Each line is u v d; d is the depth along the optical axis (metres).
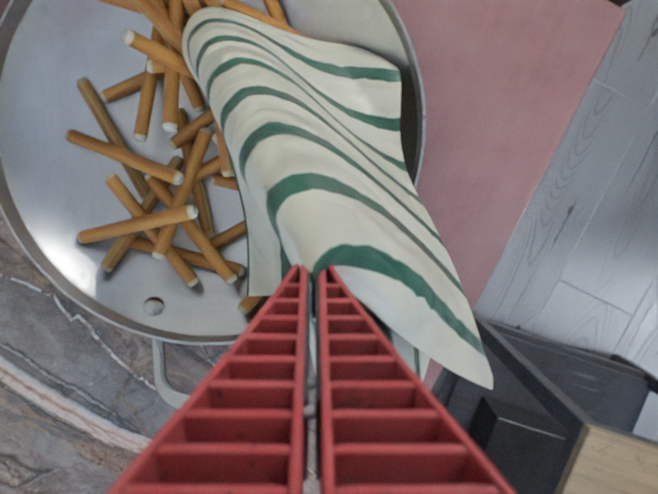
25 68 0.389
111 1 0.379
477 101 0.421
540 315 1.220
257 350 0.129
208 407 0.112
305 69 0.351
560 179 1.181
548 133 0.424
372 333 0.132
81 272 0.403
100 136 0.418
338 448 0.094
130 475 0.087
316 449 0.113
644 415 1.250
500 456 0.999
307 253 0.166
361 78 0.371
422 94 0.367
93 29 0.401
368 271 0.178
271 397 0.112
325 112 0.297
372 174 0.268
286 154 0.201
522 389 1.087
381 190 0.256
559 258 1.203
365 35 0.393
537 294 1.214
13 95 0.389
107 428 0.454
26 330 0.443
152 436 0.454
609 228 1.194
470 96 0.420
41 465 0.458
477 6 0.412
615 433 0.619
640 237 1.196
